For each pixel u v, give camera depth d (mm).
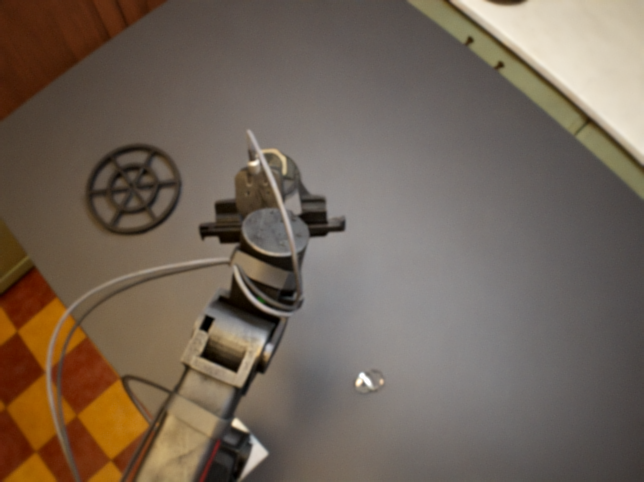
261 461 780
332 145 966
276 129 974
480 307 871
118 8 1226
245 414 803
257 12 1071
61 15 1116
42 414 1633
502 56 1166
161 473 392
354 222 916
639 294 885
